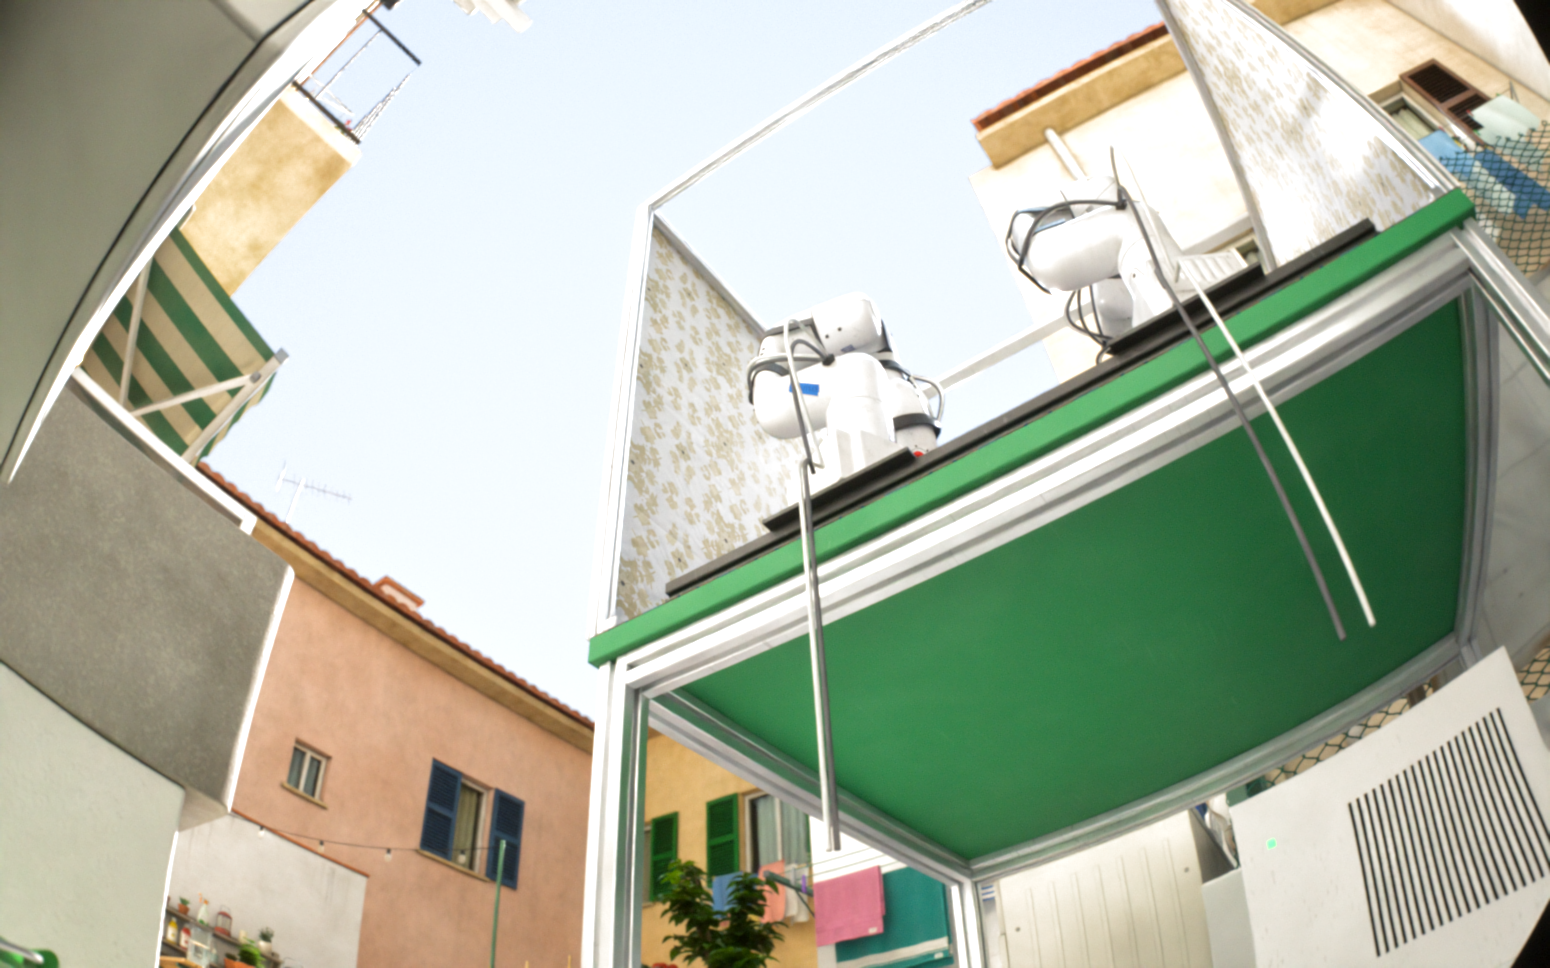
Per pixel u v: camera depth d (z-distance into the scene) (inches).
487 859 407.56
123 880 24.20
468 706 447.73
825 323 51.93
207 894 186.56
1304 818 27.82
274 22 14.52
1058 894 69.11
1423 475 33.60
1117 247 38.85
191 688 31.27
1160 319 31.51
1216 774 52.59
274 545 376.33
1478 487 31.92
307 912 211.25
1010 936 69.33
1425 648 45.55
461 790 430.57
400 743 399.95
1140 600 38.89
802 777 48.28
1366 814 25.83
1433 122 187.66
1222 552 36.71
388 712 402.67
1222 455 32.45
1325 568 38.10
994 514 32.12
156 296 111.14
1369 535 36.50
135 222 16.69
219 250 132.10
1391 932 21.96
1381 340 26.11
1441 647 44.69
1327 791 27.74
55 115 14.18
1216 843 76.37
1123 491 33.74
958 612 38.88
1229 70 50.61
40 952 12.07
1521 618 46.70
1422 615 42.48
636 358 56.26
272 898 204.02
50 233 16.39
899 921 127.35
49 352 18.95
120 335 115.74
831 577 35.89
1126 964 61.07
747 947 133.79
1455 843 21.99
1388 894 23.02
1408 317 25.28
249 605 35.69
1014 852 58.92
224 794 30.41
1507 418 55.96
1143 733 48.33
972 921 57.54
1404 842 23.76
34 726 23.78
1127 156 263.33
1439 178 24.99
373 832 361.99
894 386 51.43
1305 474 22.16
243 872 200.56
